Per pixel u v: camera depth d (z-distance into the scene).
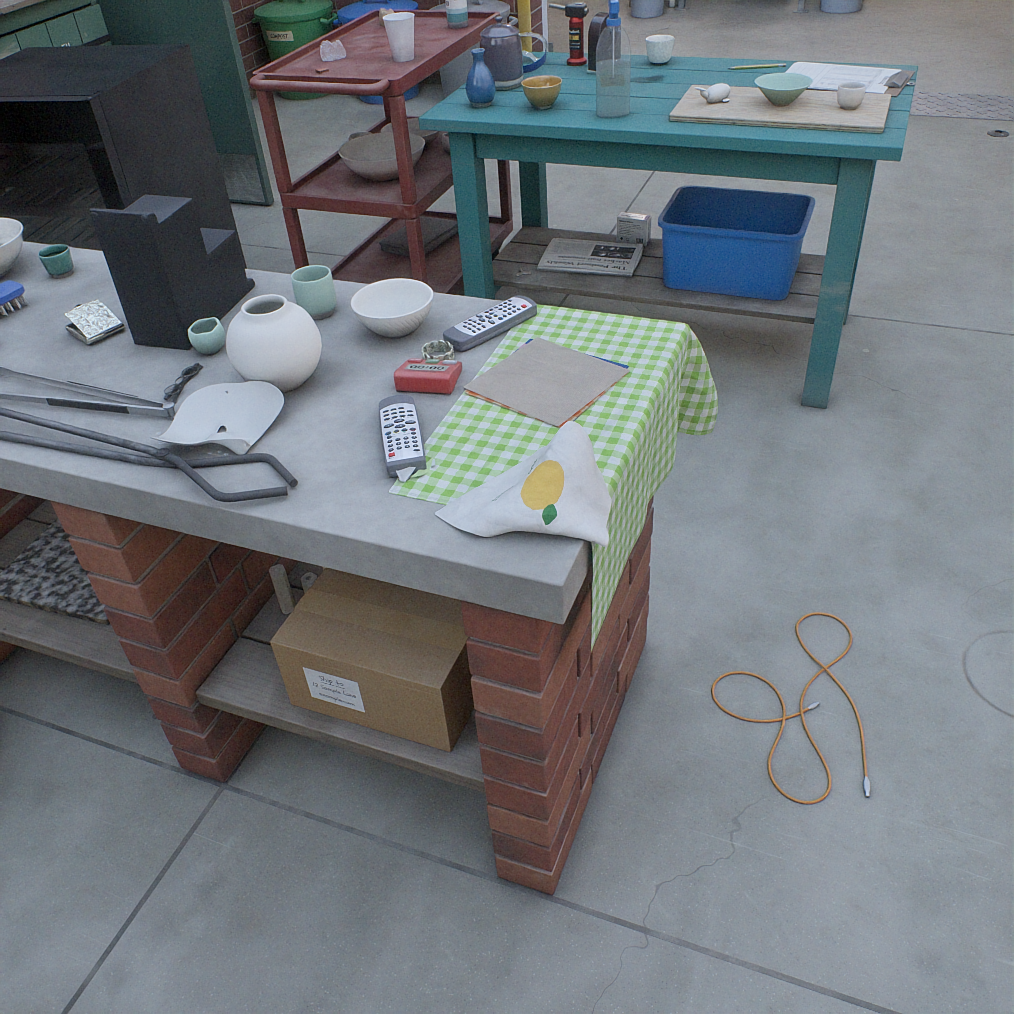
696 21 5.957
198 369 1.460
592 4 6.510
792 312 2.544
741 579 2.098
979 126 4.188
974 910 1.491
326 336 1.525
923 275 3.139
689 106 2.313
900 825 1.613
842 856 1.577
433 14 2.948
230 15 3.538
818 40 5.436
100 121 2.537
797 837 1.610
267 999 1.459
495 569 1.075
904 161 3.924
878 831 1.608
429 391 1.365
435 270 3.069
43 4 3.256
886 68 2.504
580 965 1.468
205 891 1.606
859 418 2.537
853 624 1.973
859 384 2.663
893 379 2.671
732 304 2.600
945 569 2.078
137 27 3.688
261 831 1.689
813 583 2.073
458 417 1.317
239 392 1.357
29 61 2.876
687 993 1.424
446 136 2.936
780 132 2.175
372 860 1.631
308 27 4.946
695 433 1.616
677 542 2.206
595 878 1.578
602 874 1.582
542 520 1.089
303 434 1.312
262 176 3.914
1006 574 2.054
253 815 1.715
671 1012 1.405
